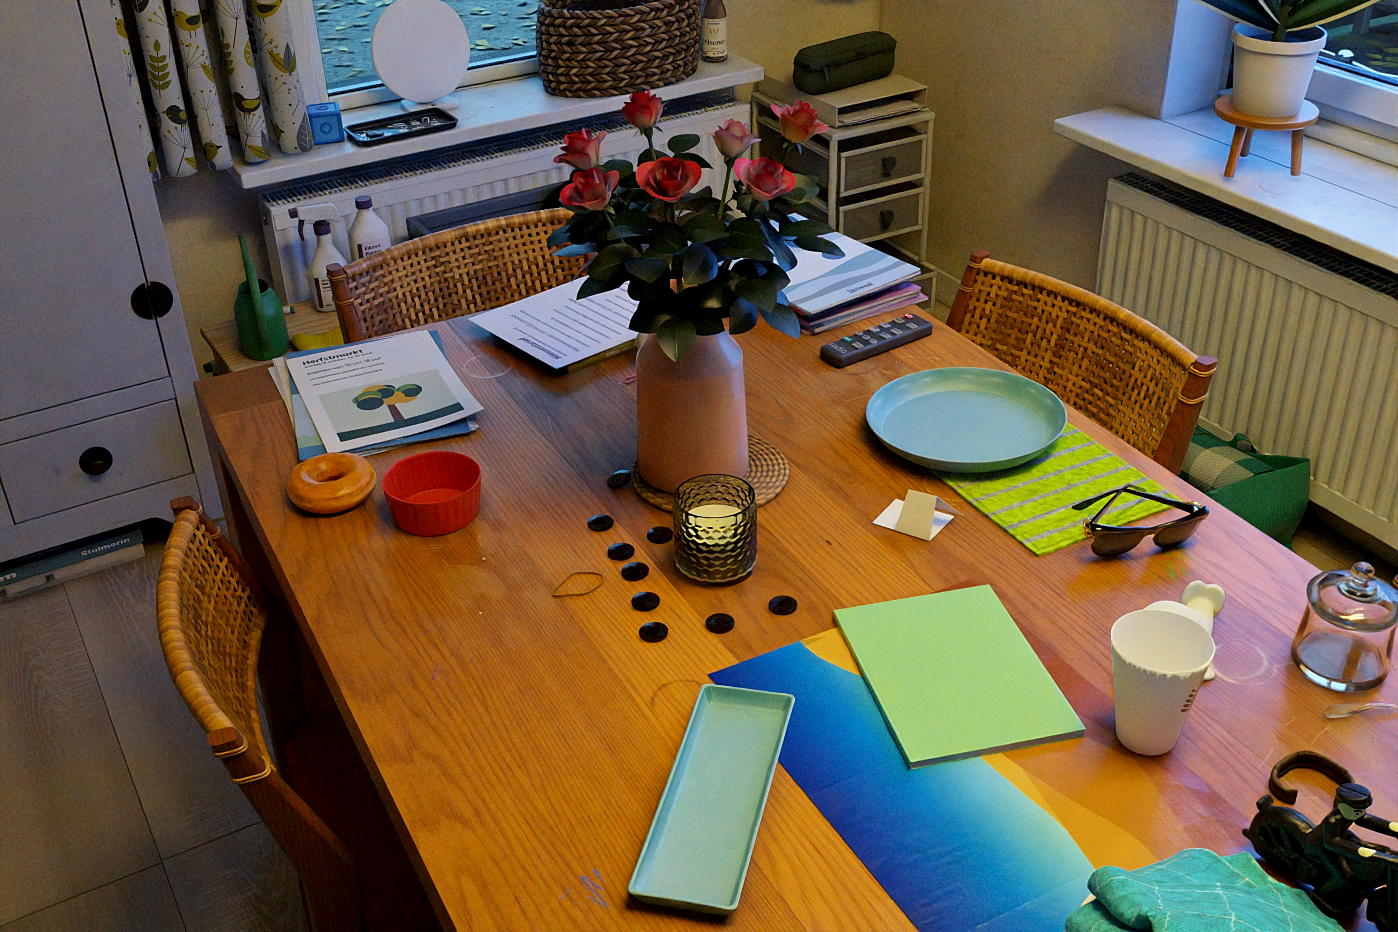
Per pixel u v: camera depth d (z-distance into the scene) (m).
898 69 3.740
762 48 3.609
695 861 1.224
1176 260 2.913
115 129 2.508
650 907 1.190
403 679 1.441
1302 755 1.295
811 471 1.745
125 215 2.582
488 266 2.362
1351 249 2.491
